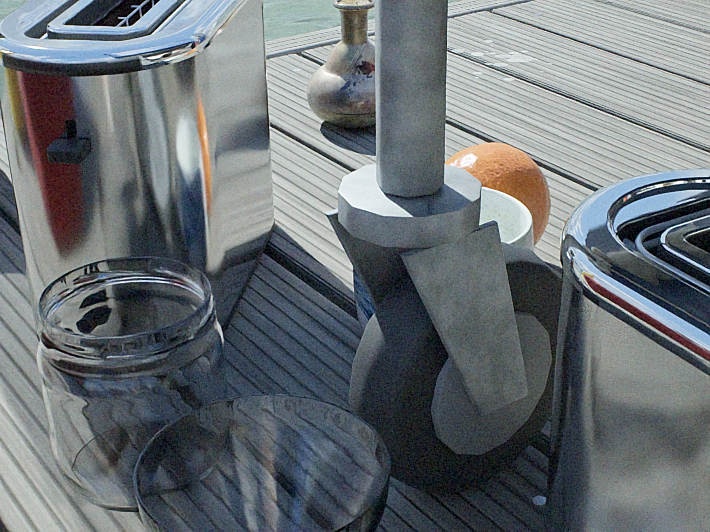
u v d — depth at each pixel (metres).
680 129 0.994
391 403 0.512
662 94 1.071
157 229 0.636
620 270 0.374
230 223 0.701
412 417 0.520
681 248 0.389
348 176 0.502
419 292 0.481
